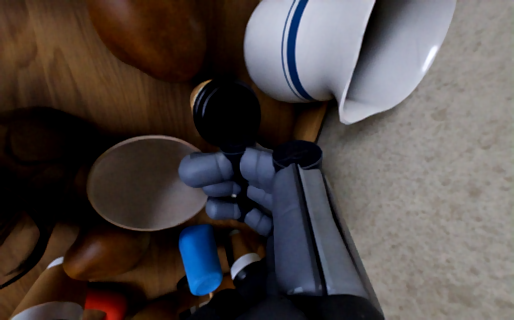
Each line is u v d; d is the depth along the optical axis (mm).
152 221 232
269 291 74
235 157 54
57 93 174
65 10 154
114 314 302
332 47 115
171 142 213
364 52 178
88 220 217
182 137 247
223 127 157
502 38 148
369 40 171
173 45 146
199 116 145
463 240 170
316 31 124
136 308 363
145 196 241
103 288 290
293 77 157
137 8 124
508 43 146
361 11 94
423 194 195
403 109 209
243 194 95
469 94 165
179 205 255
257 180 54
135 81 197
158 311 338
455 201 174
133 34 130
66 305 200
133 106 206
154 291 364
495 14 151
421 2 126
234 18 211
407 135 206
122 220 208
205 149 271
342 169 281
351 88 176
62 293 206
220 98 145
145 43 135
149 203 242
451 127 175
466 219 168
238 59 233
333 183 296
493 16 152
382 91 152
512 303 148
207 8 196
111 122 204
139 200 234
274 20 150
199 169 55
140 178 236
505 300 151
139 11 125
